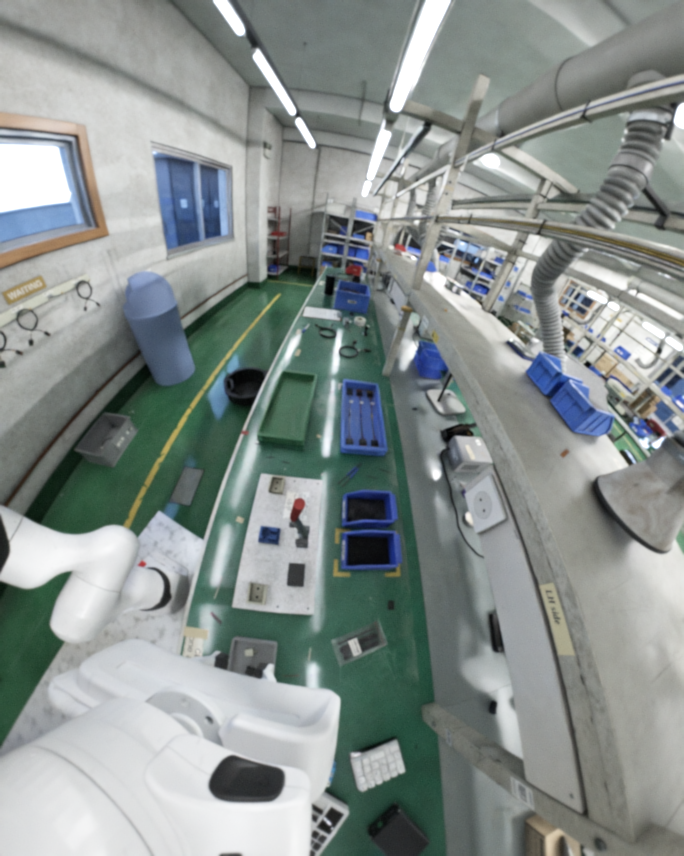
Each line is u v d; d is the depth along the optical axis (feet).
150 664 0.313
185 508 4.023
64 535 0.784
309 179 12.822
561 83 0.629
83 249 2.886
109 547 0.968
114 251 3.715
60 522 2.813
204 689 0.305
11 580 0.436
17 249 1.568
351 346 4.647
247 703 0.303
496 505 1.066
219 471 4.806
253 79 4.712
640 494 0.701
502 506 1.034
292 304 12.259
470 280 17.122
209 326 9.059
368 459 2.845
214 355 7.676
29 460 2.493
